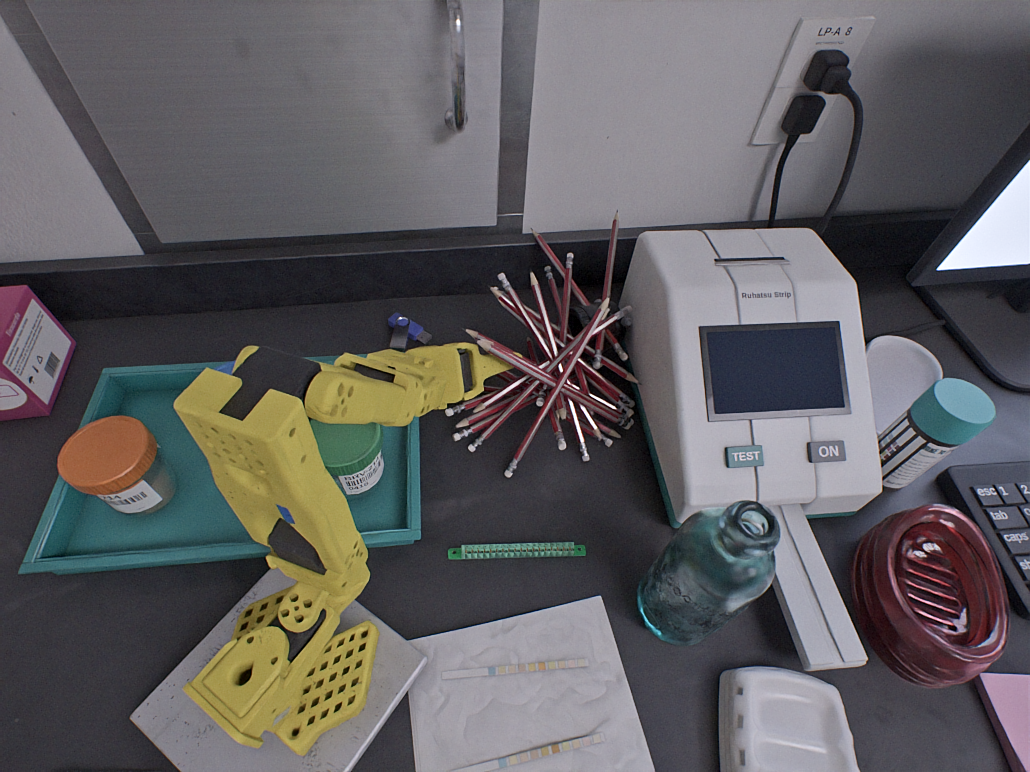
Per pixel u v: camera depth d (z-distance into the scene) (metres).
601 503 0.503
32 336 0.522
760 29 0.491
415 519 0.454
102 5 0.391
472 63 0.456
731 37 0.493
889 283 0.702
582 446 0.523
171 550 0.432
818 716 0.389
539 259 0.630
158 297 0.597
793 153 0.598
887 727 0.405
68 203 0.528
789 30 0.495
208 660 0.398
